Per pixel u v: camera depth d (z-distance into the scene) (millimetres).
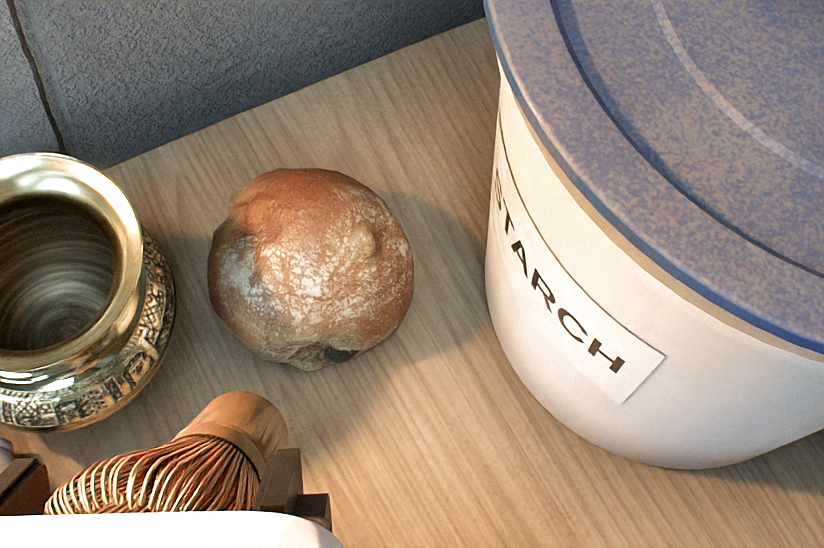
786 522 503
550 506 498
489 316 537
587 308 382
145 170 557
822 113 315
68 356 406
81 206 448
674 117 311
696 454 469
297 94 585
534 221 384
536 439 511
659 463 499
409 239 552
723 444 444
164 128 644
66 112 581
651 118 310
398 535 486
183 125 652
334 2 623
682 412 411
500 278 476
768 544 498
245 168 562
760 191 302
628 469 509
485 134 584
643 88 315
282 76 662
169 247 539
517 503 497
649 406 422
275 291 476
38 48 526
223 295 488
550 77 310
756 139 310
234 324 492
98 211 443
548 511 497
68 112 582
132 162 558
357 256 482
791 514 505
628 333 371
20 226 497
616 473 507
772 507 506
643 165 300
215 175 559
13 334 500
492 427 512
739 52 322
